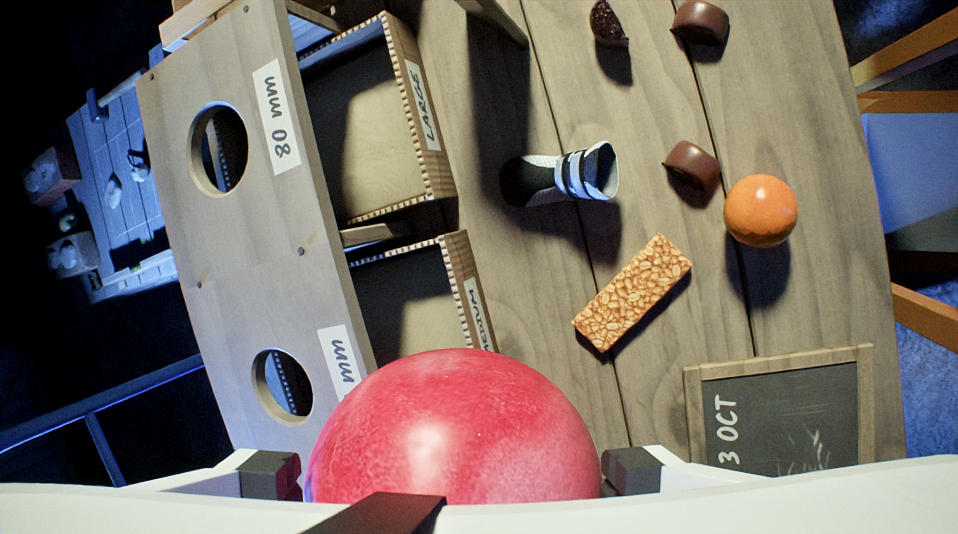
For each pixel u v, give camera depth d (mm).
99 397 621
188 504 55
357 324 376
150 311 1899
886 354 374
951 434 1003
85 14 1772
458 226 490
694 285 424
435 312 494
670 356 442
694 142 403
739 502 58
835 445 394
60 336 2248
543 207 458
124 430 2164
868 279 370
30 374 2350
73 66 1851
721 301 418
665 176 417
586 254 454
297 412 532
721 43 378
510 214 470
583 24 416
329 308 375
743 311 413
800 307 395
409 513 53
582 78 425
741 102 384
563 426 113
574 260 457
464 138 472
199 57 382
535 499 99
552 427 110
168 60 395
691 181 395
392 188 487
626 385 460
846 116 356
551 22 425
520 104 448
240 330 414
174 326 1853
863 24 932
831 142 364
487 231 480
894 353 371
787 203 337
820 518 51
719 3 374
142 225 1175
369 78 475
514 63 443
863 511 51
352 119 489
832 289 383
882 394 379
